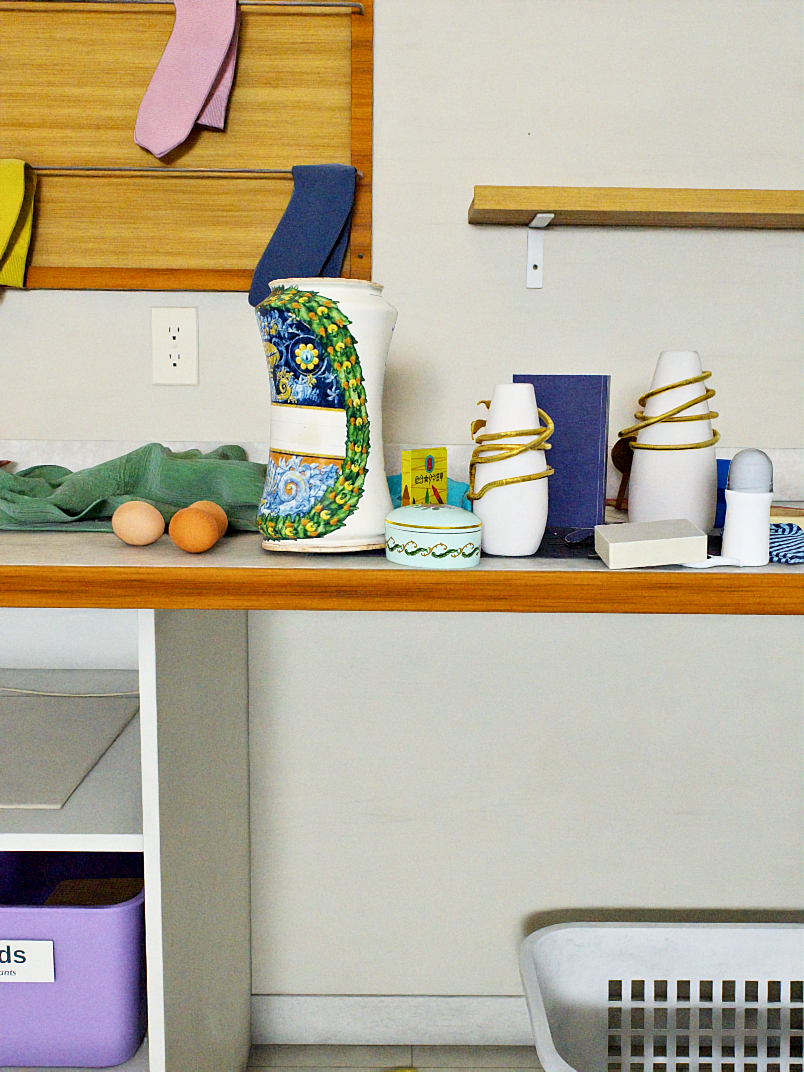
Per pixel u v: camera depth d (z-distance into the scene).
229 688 1.405
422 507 0.948
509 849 1.638
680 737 1.614
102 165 1.468
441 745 1.612
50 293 1.507
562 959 1.518
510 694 1.601
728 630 1.589
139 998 1.087
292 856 1.636
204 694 1.217
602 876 1.646
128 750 1.222
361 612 1.580
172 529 0.982
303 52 1.449
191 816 1.145
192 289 1.486
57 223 1.479
